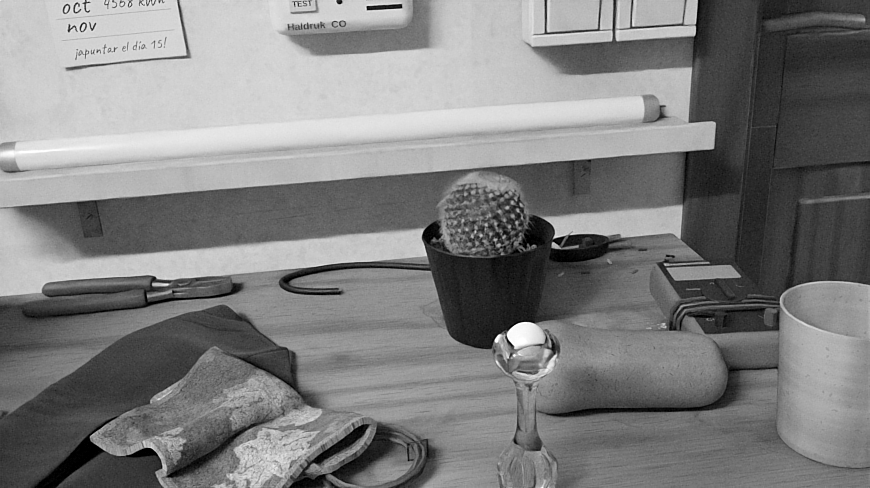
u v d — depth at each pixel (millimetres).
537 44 702
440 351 609
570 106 744
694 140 704
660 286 642
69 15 678
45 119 707
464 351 607
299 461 449
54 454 472
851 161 1006
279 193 759
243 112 728
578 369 491
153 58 702
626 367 494
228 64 712
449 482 465
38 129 710
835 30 955
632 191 807
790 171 1013
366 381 573
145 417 497
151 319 683
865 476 454
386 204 777
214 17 697
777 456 474
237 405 491
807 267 1056
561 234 813
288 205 764
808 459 470
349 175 673
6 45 682
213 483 457
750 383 548
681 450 483
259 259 779
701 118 777
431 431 513
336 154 666
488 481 464
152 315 690
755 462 469
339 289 722
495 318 589
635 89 771
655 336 510
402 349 614
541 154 690
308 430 482
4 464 468
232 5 695
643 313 652
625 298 679
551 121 743
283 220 769
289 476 443
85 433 481
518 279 576
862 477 453
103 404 544
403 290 714
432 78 741
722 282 605
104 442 472
